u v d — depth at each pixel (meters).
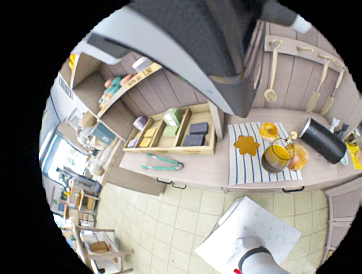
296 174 0.220
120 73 0.295
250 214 0.342
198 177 0.321
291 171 0.231
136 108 0.536
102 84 0.296
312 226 0.434
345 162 0.119
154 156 0.407
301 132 0.248
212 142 0.329
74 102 0.406
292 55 0.152
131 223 1.043
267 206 0.806
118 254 0.489
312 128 0.194
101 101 0.292
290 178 0.222
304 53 0.111
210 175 0.313
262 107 0.413
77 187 1.039
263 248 0.178
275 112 0.381
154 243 0.827
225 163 0.322
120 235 0.919
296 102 0.314
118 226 1.029
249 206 0.363
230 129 0.395
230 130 0.392
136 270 0.513
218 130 0.328
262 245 0.206
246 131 0.368
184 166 0.361
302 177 0.207
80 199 0.935
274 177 0.244
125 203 1.284
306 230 0.451
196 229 0.875
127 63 0.257
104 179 0.485
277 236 0.240
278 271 0.061
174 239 0.840
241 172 0.288
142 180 0.884
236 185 0.272
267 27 0.105
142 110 0.552
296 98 0.297
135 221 1.056
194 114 0.512
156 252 0.743
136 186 0.797
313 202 0.581
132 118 0.582
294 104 0.328
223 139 0.379
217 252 0.277
